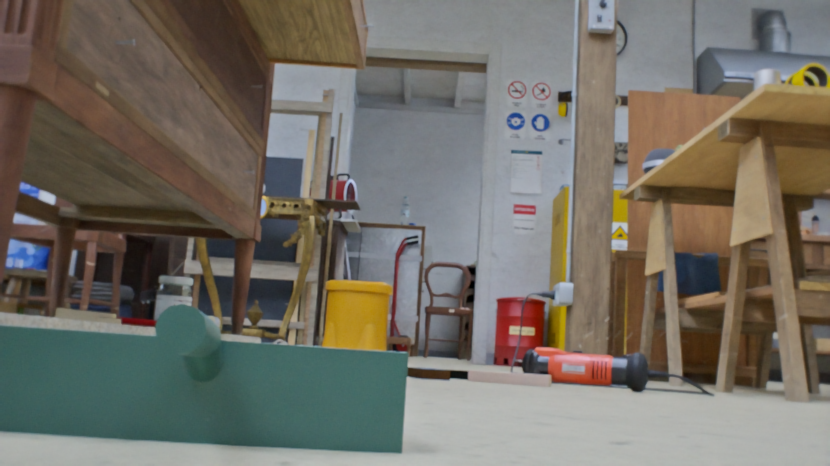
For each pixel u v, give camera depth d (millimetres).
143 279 4814
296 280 4228
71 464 348
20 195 1880
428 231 9015
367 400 467
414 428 623
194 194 1542
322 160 4544
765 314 2033
